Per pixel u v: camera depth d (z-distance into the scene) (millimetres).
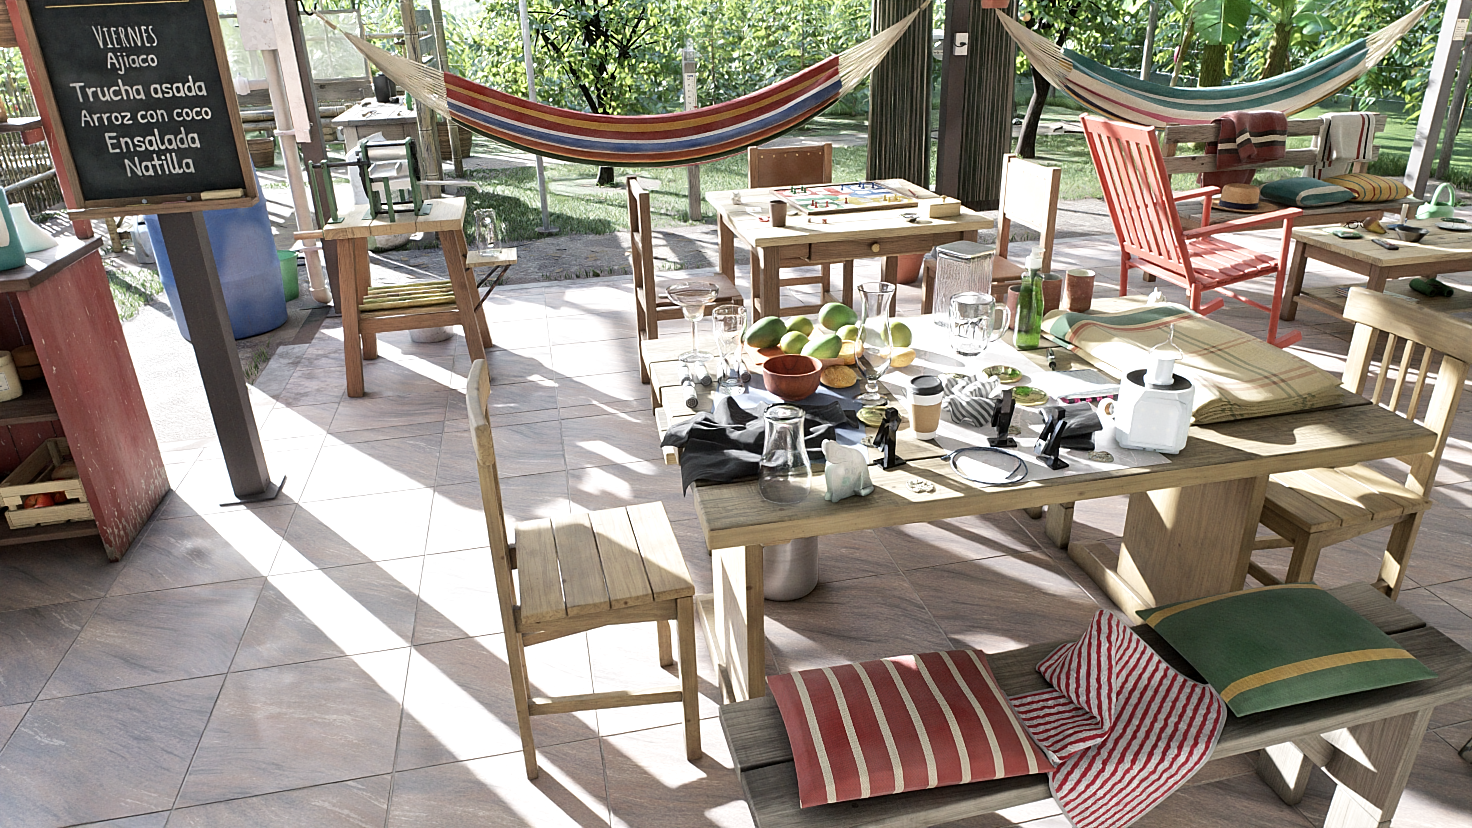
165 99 2651
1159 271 4061
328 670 2338
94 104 2616
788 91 5172
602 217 7159
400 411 3829
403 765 2038
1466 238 4144
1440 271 4090
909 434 1723
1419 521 2145
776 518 1460
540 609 1796
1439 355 4094
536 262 5966
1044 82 8769
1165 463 1591
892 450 1605
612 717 2161
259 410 3878
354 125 6477
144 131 2670
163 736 2133
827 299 4627
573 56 8116
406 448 3507
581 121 5012
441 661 2361
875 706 1416
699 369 1990
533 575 1903
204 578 2733
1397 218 6442
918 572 2669
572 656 2367
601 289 5367
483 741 2100
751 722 1501
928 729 1371
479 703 2215
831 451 1465
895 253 3408
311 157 4724
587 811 1910
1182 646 1580
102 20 2541
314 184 3751
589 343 4526
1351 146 5077
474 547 2855
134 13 2551
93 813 1927
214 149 2730
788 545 2477
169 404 3967
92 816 1919
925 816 1329
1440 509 2898
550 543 2014
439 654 2386
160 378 4255
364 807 1932
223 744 2107
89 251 2813
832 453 1466
